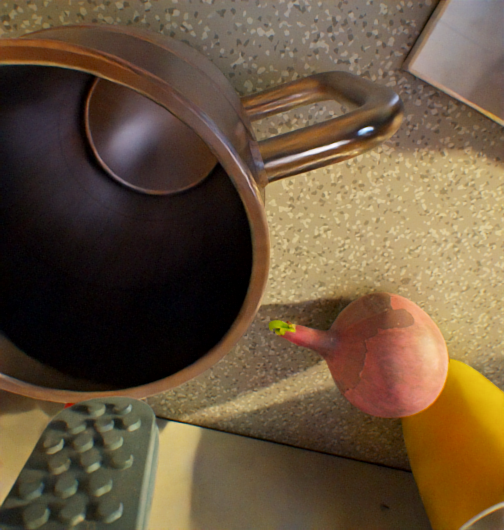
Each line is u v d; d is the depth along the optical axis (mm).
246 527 265
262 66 203
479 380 274
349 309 246
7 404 272
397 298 240
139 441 61
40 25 189
